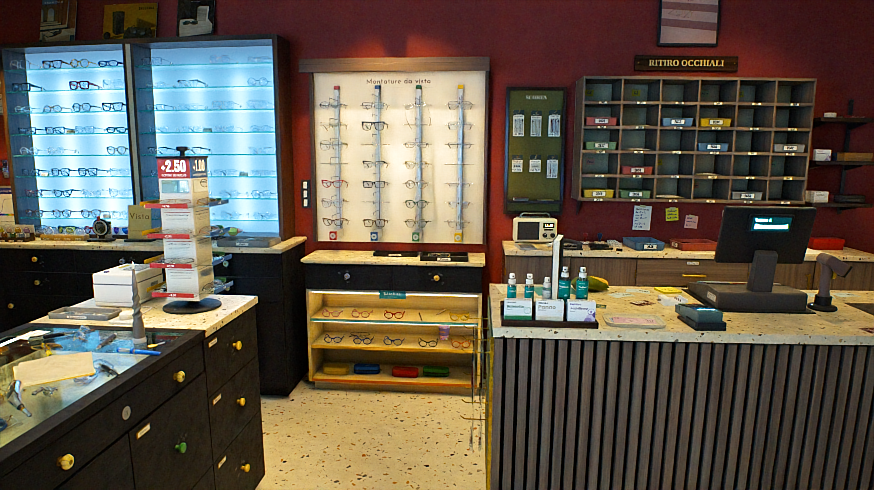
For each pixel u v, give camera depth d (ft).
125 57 10.682
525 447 5.921
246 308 7.041
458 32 10.822
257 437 7.470
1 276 10.878
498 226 11.393
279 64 10.571
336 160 11.313
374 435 9.508
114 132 11.589
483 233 11.276
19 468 3.458
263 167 11.459
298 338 11.435
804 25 10.283
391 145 11.233
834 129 10.550
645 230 11.169
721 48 10.479
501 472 5.992
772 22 10.323
